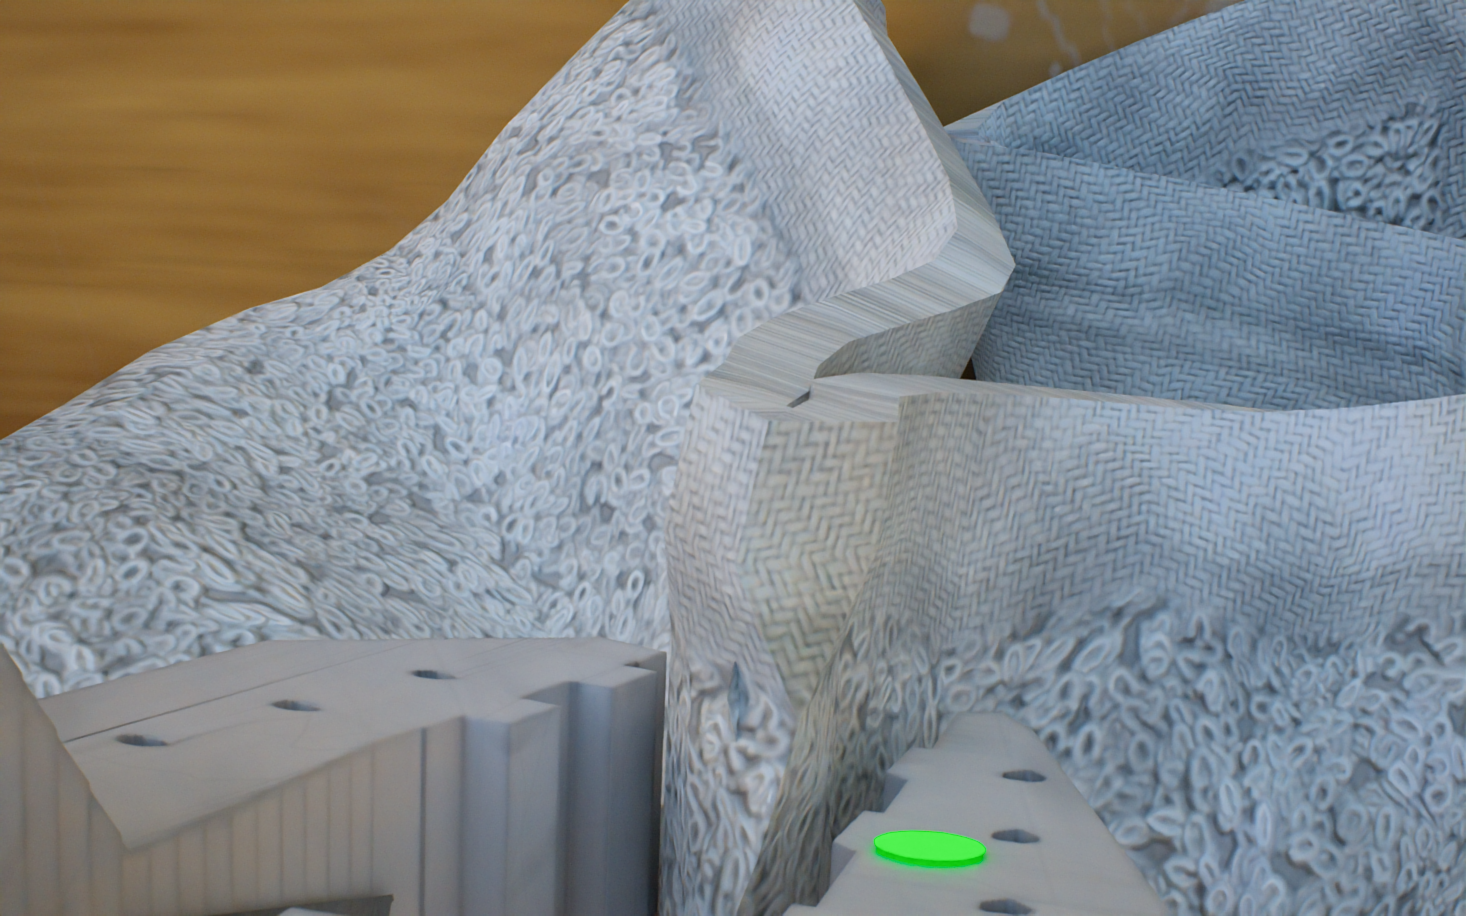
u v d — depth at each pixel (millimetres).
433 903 127
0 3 253
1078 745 146
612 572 167
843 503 124
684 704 129
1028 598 144
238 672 132
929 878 110
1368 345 199
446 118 238
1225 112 208
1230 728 146
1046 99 213
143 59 248
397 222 241
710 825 126
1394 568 143
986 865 112
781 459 121
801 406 124
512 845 128
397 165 240
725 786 124
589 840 137
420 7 237
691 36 184
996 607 143
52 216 254
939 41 220
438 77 237
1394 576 143
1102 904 108
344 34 240
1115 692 146
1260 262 201
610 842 137
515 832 128
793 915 104
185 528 161
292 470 170
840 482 124
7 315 258
